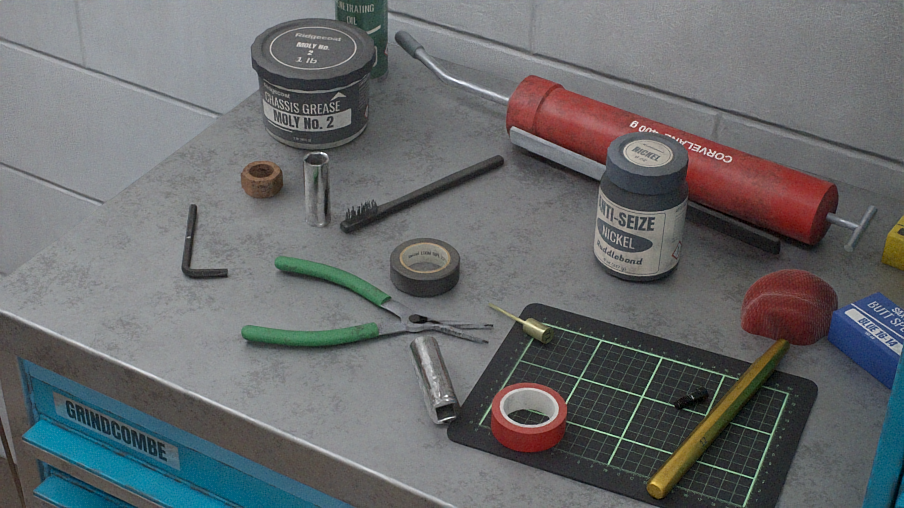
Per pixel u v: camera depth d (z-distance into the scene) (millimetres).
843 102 1414
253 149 1446
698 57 1467
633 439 1142
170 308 1256
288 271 1298
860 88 1398
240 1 1730
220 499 1251
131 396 1216
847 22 1370
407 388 1185
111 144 1973
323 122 1424
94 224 1346
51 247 1318
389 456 1126
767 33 1416
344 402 1171
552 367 1204
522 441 1121
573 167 1408
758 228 1362
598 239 1298
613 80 1530
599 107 1408
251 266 1303
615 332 1240
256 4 1720
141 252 1315
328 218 1350
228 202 1376
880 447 992
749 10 1413
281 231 1343
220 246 1324
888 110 1395
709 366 1209
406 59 1585
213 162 1427
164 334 1230
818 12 1380
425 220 1361
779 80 1435
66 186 2066
